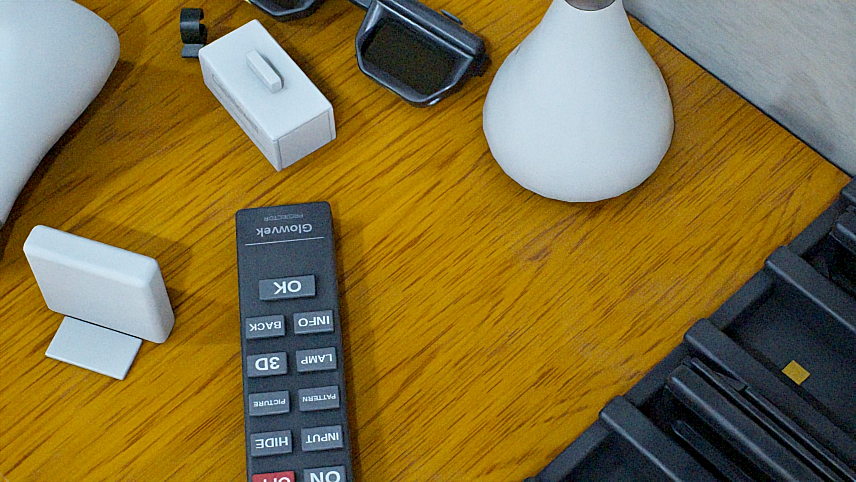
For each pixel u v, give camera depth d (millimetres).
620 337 769
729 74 871
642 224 802
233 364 765
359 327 775
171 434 747
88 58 792
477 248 797
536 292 783
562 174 787
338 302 763
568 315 776
